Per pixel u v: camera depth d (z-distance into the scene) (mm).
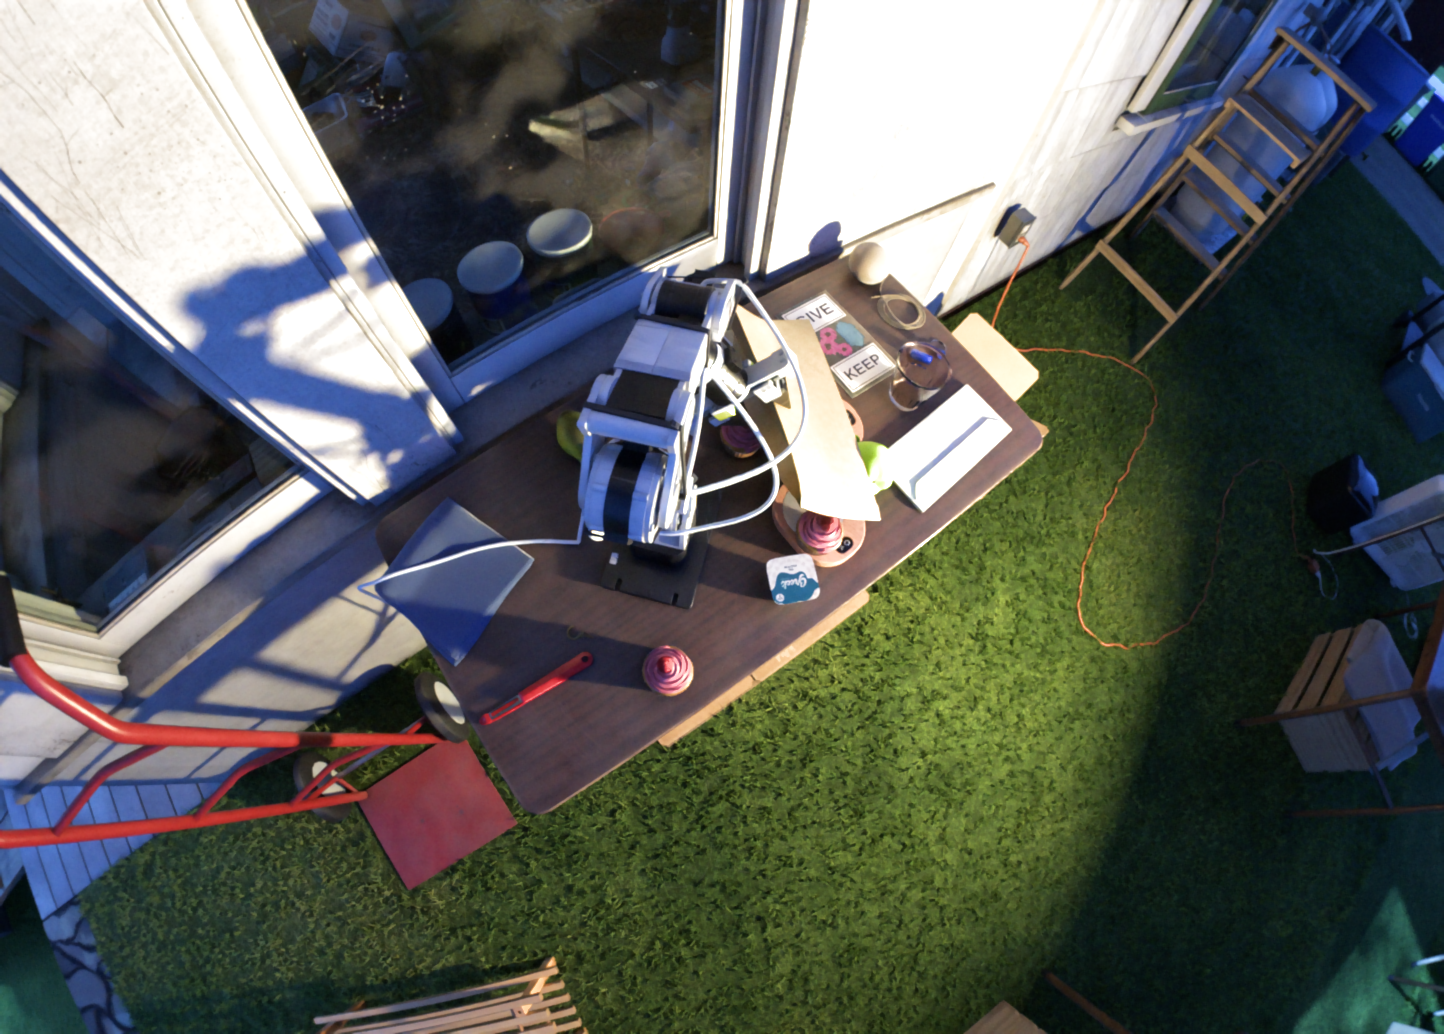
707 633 779
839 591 802
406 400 712
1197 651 1530
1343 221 2535
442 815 1333
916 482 850
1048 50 796
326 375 588
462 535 797
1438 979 1032
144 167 283
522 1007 949
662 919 1268
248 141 341
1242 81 1547
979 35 689
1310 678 1483
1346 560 1651
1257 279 2137
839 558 795
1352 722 1043
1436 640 812
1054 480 1699
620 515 467
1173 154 1855
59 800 1220
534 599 785
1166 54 1036
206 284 400
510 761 715
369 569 1007
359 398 652
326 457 691
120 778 900
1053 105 1064
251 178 357
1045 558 1604
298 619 969
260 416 581
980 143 980
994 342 1490
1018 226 1422
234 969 1133
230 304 434
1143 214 2192
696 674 761
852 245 1054
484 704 737
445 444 843
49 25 156
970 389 911
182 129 283
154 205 311
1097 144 1364
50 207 244
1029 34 733
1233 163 1705
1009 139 1021
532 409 912
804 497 682
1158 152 1733
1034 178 1361
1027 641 1530
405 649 1405
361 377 628
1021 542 1617
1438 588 1630
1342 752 1224
